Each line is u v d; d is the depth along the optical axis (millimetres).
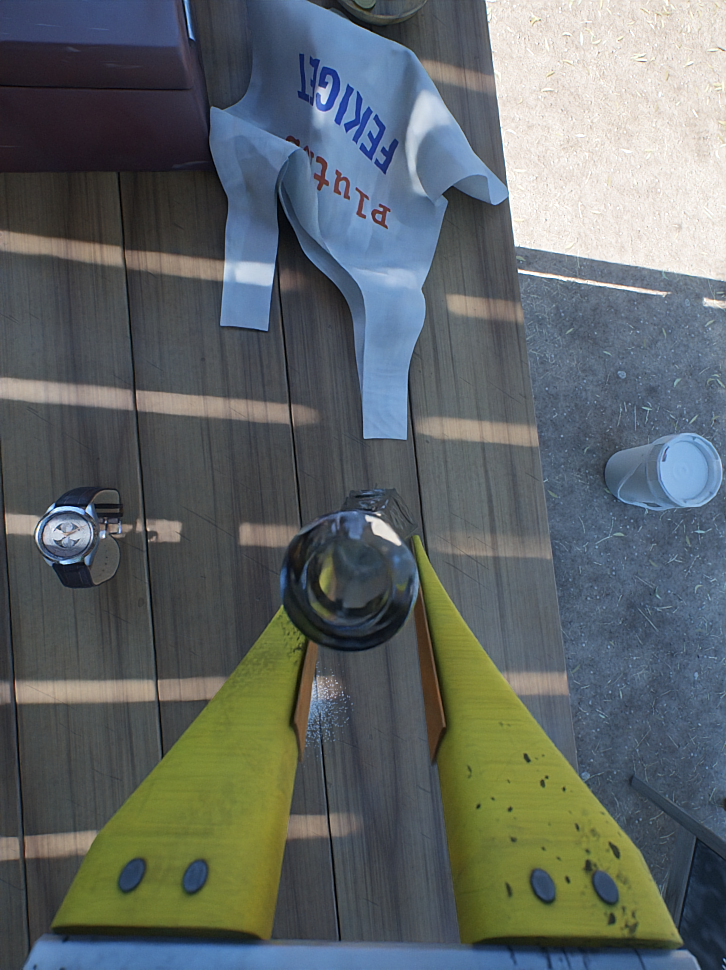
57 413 306
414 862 329
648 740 1379
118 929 64
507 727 93
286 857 314
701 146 1568
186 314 326
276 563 326
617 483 1352
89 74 252
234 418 327
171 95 272
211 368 327
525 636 356
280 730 91
